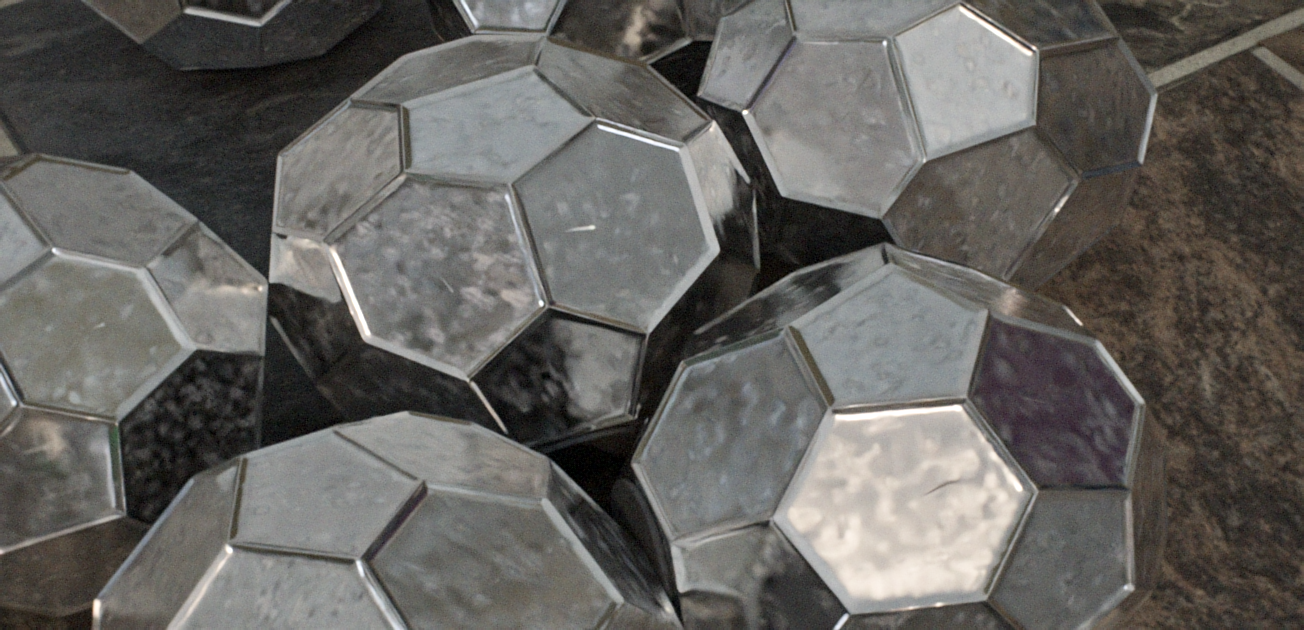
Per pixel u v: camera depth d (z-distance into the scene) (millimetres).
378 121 500
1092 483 429
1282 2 766
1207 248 660
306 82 718
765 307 485
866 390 429
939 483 421
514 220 476
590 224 486
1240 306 639
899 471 423
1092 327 631
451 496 408
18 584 480
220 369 482
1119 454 438
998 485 420
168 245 483
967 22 526
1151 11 758
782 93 542
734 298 527
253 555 390
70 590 495
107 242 473
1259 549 565
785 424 434
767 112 544
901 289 451
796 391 436
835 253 554
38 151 690
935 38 526
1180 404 607
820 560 422
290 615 384
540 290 478
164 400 467
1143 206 675
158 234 488
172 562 410
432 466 419
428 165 482
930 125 525
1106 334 629
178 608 391
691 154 503
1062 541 425
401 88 512
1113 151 549
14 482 451
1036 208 540
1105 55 546
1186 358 622
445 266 483
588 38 620
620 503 476
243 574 389
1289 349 625
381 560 389
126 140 694
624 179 491
